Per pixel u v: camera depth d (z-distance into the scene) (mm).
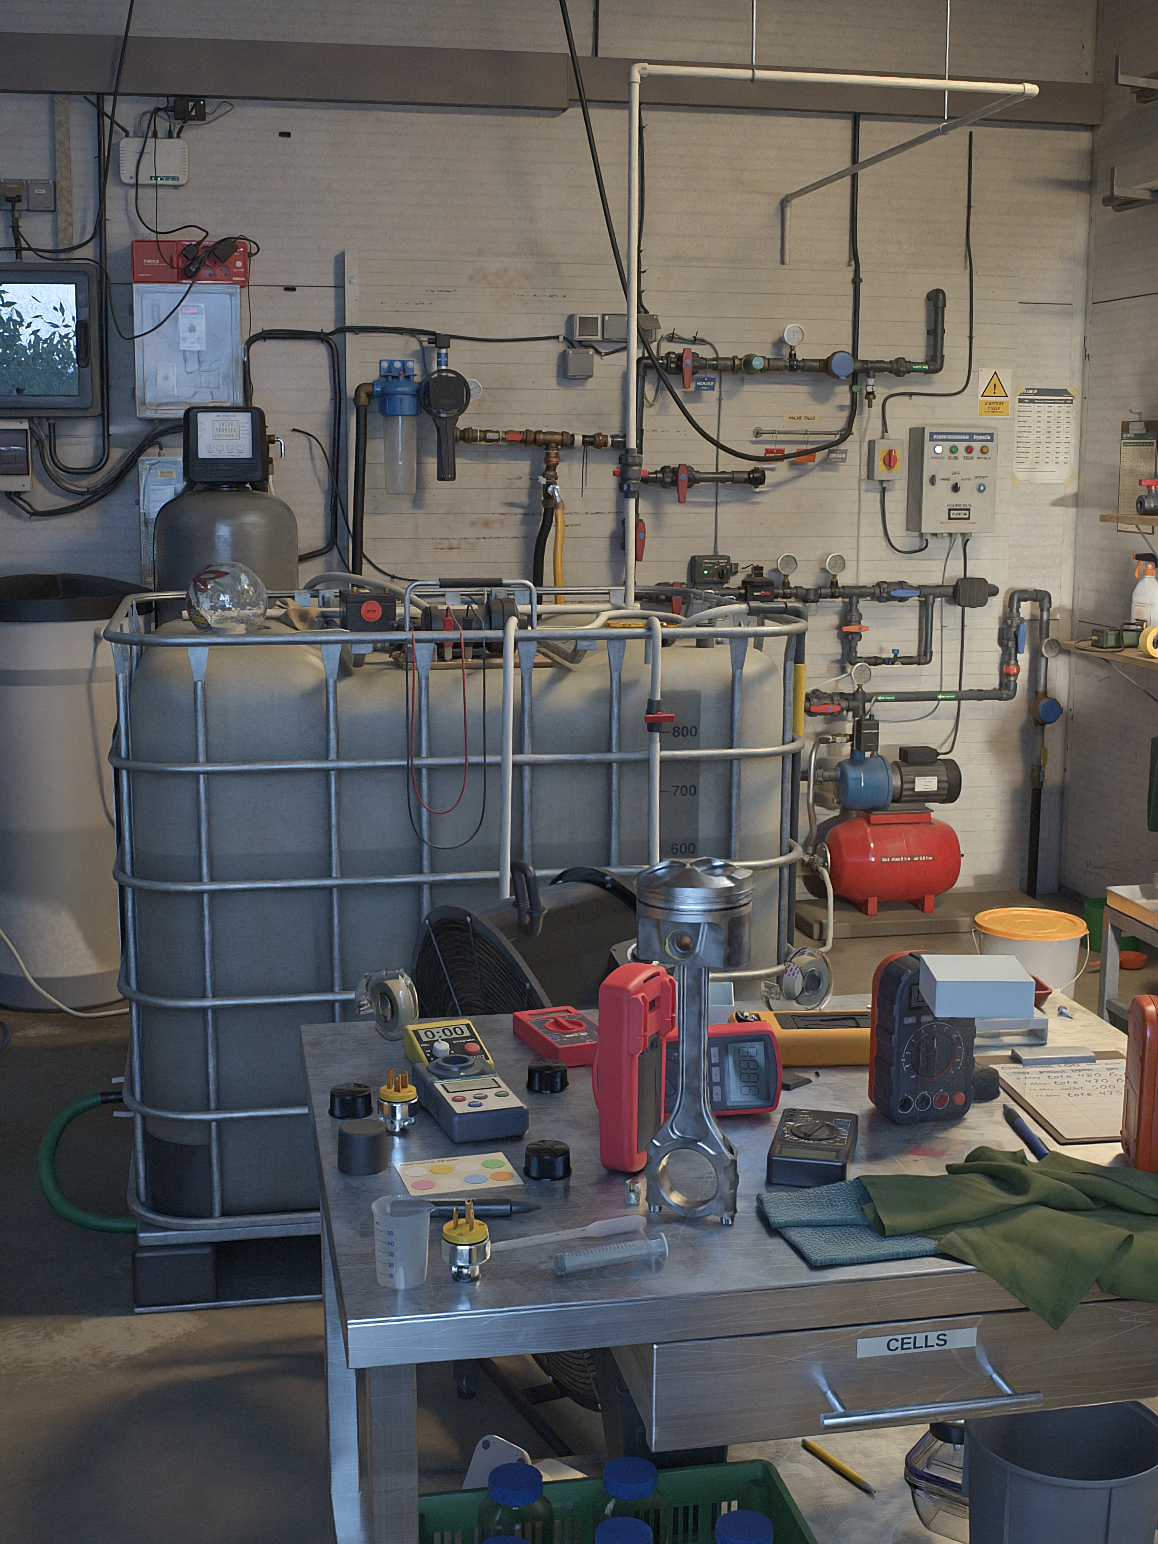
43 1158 3362
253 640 2892
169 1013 3027
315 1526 2447
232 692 2942
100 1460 2604
